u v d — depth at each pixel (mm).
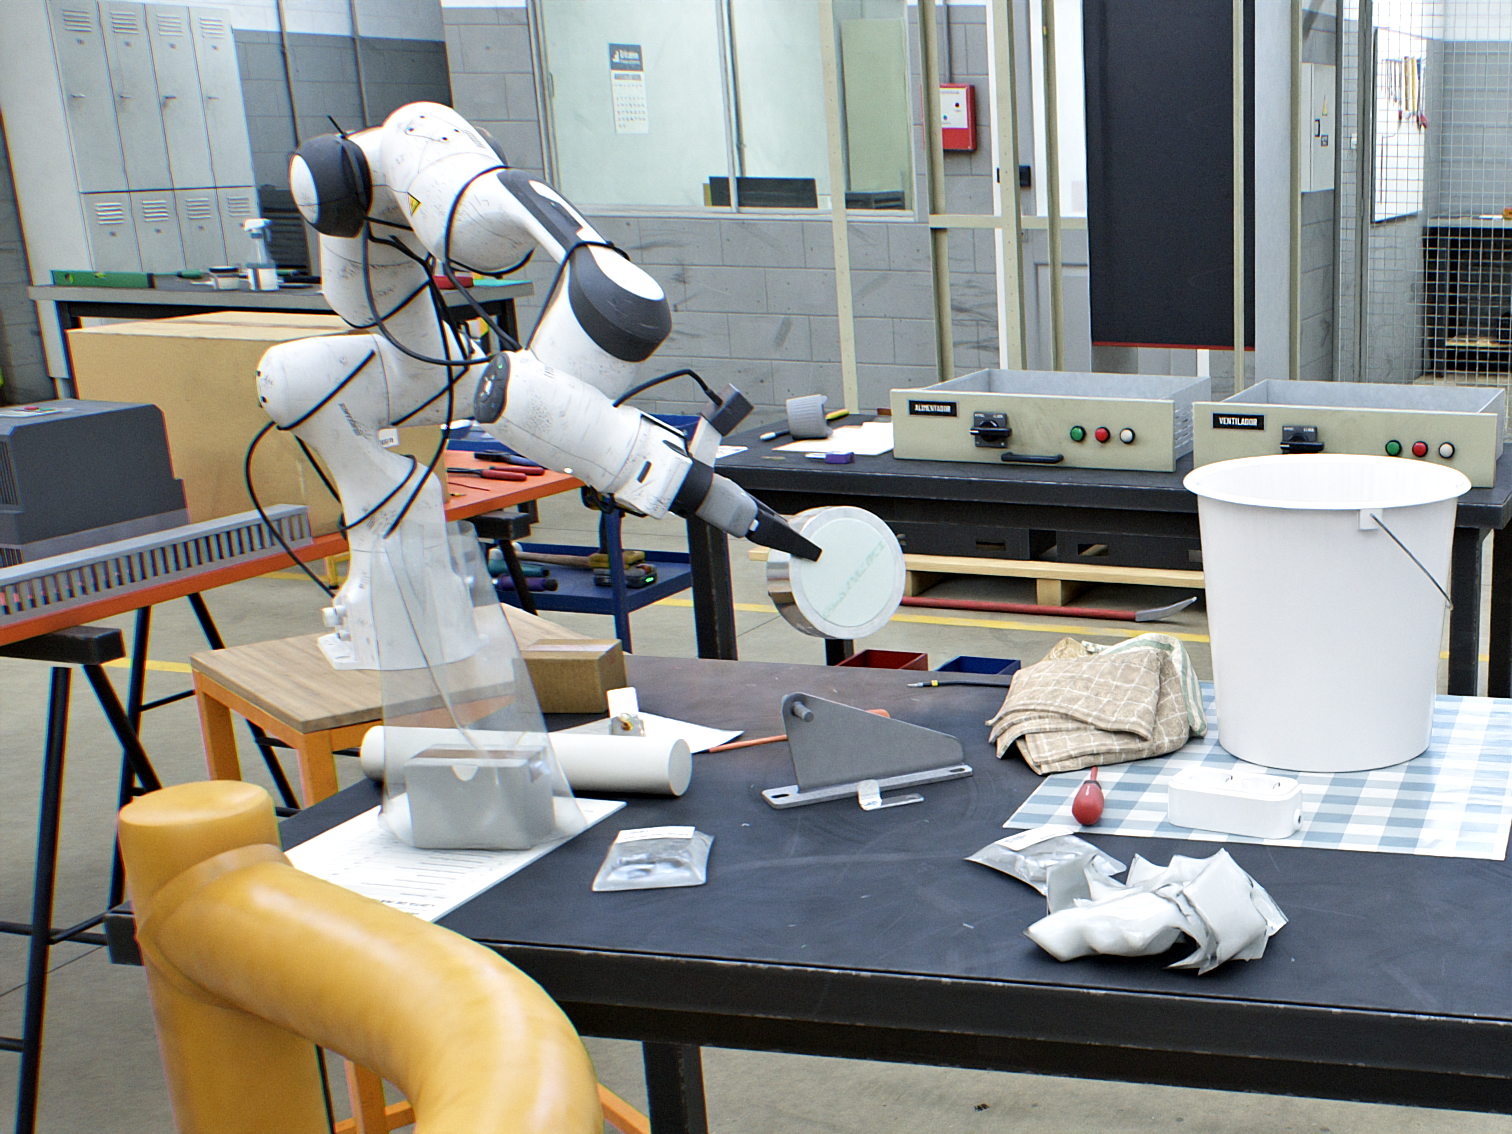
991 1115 3018
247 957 1046
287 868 1107
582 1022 1577
